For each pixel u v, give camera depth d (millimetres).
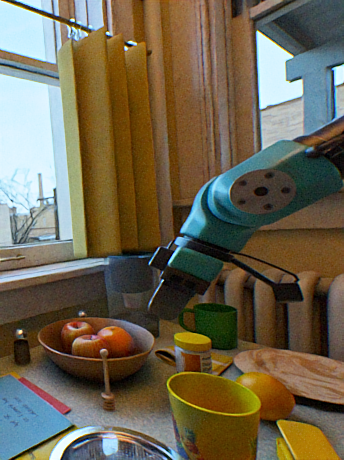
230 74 907
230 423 271
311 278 643
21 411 462
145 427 416
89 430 334
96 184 739
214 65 882
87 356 531
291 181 273
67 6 1002
